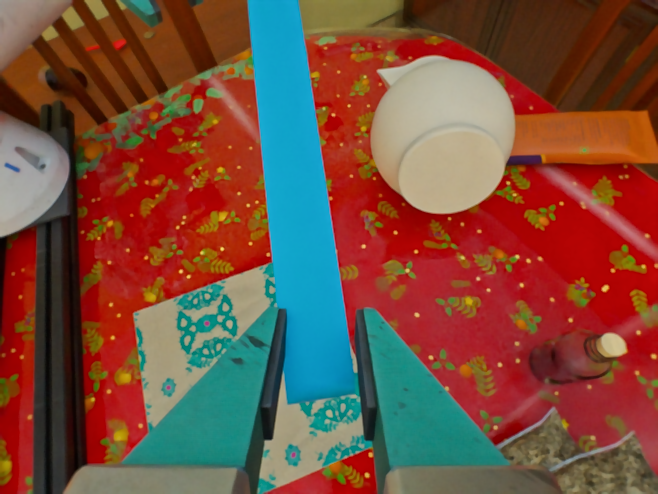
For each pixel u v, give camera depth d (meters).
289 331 0.099
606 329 0.355
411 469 0.054
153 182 0.473
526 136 0.428
